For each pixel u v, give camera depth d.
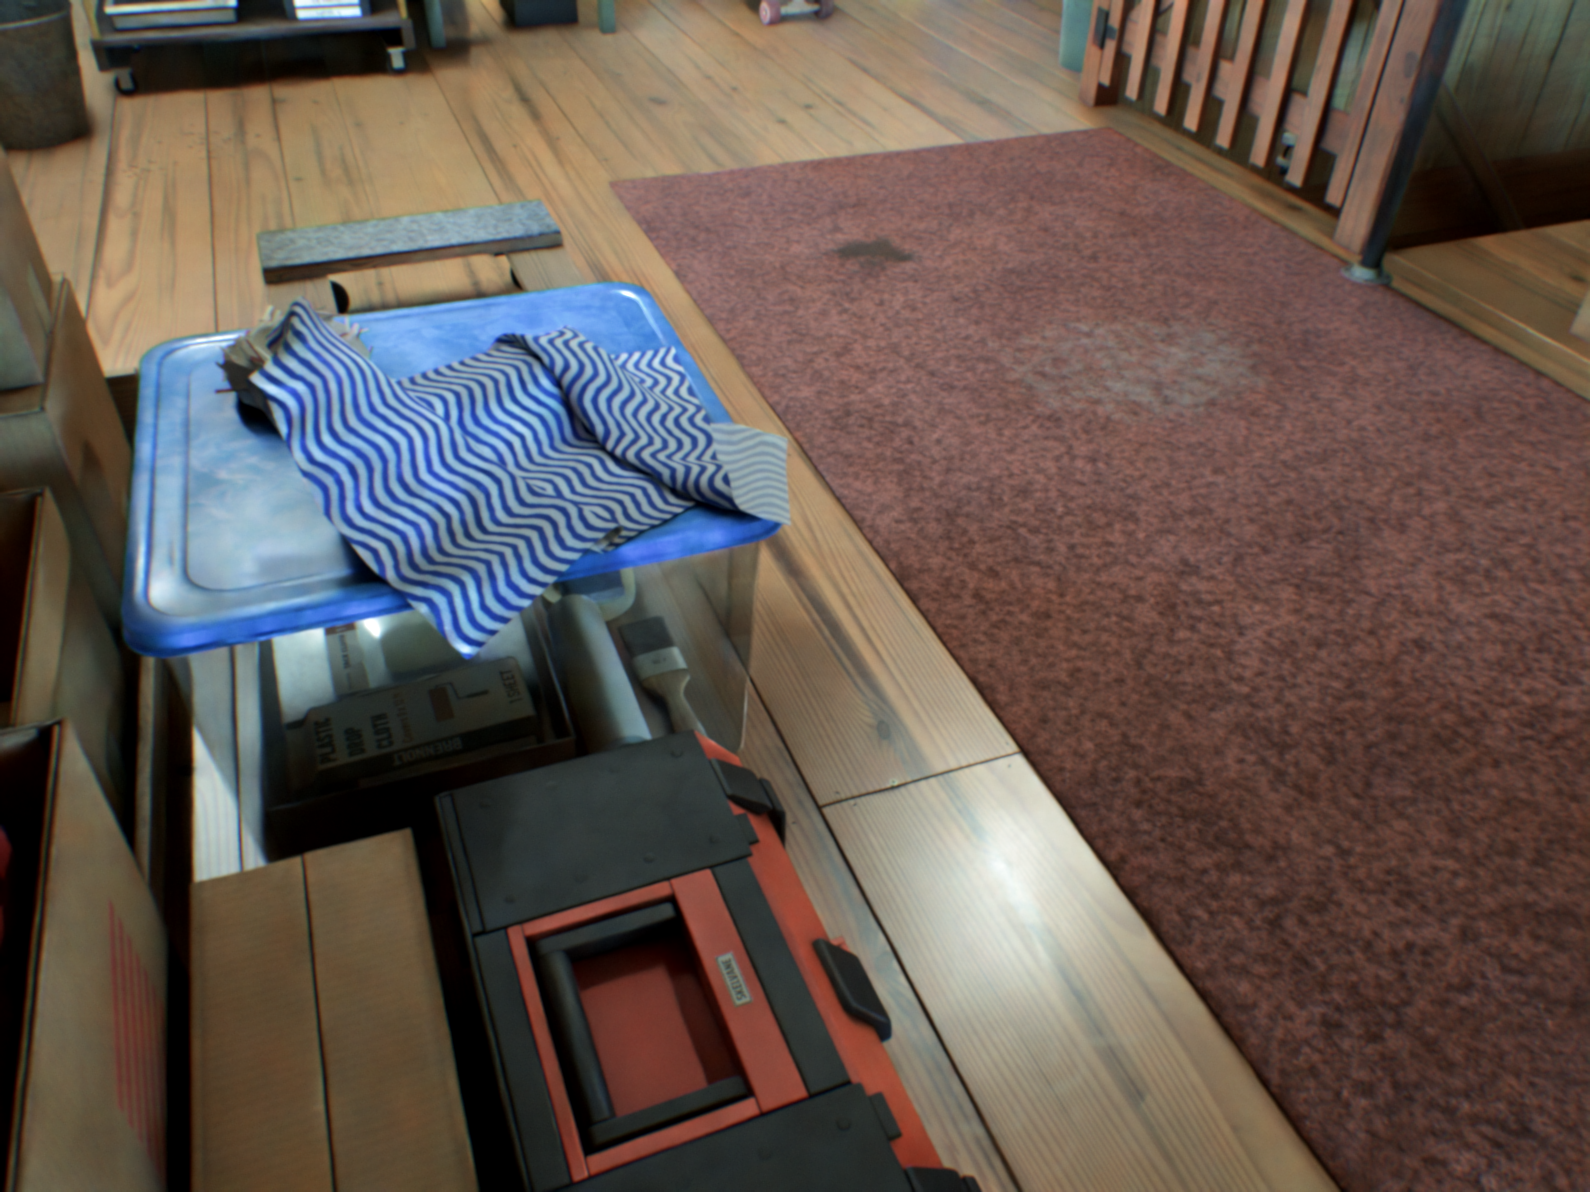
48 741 0.735
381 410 0.970
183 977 0.869
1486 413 1.805
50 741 0.736
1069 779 1.215
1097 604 1.433
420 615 1.341
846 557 1.505
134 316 1.968
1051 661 1.353
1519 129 3.545
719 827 0.897
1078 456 1.688
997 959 1.057
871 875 1.125
